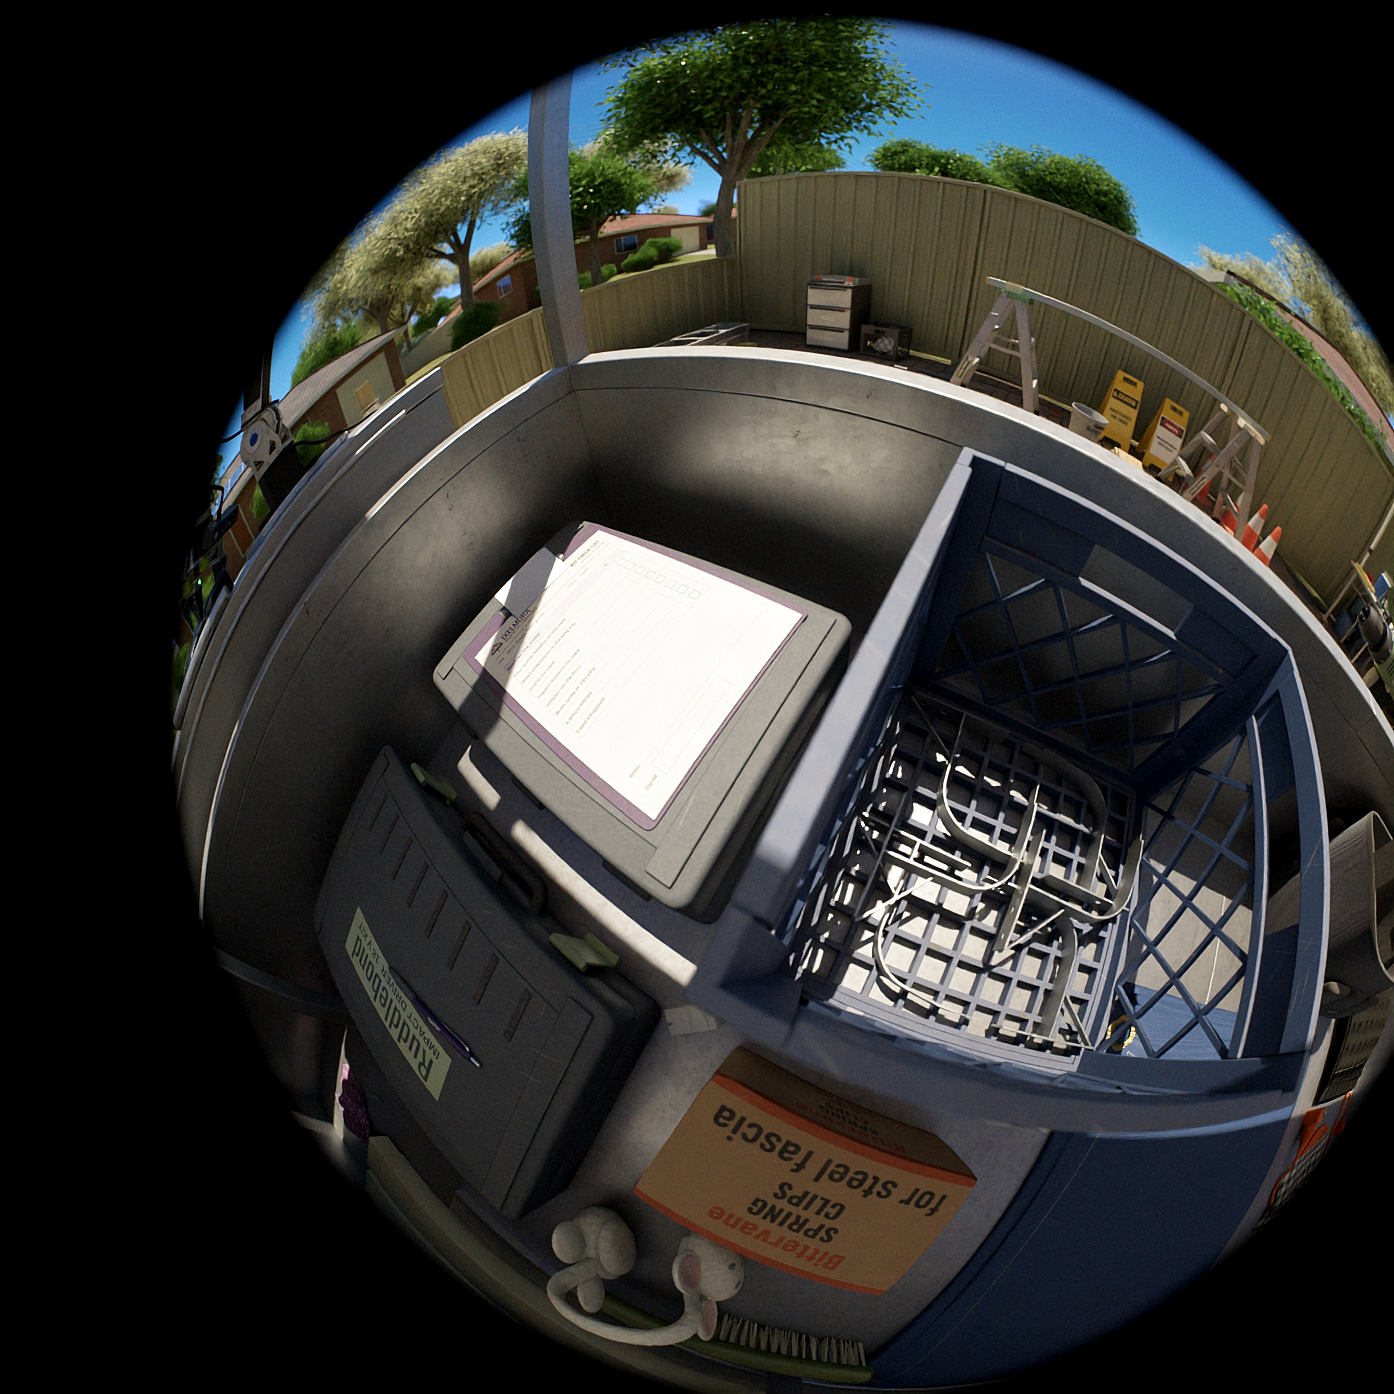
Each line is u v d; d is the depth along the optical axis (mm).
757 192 1929
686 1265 116
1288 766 177
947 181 1434
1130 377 1940
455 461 299
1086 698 419
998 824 400
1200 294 1114
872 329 2589
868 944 358
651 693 341
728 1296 108
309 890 195
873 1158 182
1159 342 1714
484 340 1330
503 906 252
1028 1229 171
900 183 1597
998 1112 83
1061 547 277
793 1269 122
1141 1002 298
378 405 860
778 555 497
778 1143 187
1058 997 296
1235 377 1423
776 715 341
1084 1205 174
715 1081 208
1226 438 1883
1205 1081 121
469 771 413
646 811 292
